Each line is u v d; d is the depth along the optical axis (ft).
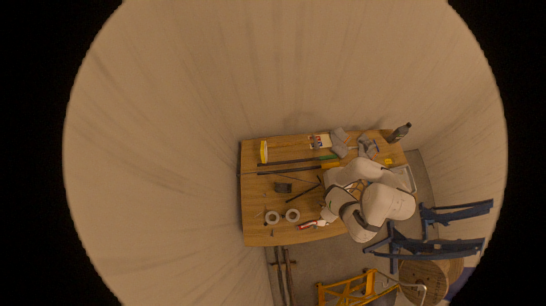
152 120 0.620
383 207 0.688
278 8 0.726
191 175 1.116
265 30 0.948
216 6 0.569
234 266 1.466
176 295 0.328
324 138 2.520
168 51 0.615
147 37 0.319
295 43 1.129
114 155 0.293
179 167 0.942
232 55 1.158
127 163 0.391
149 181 0.566
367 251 3.441
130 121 0.411
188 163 1.091
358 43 1.067
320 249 3.818
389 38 0.878
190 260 0.709
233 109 2.002
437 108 2.040
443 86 1.264
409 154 5.502
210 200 1.410
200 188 1.244
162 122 0.735
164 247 0.508
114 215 0.216
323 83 1.715
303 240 1.712
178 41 0.691
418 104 2.023
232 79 1.475
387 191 0.717
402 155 2.341
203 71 1.240
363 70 1.452
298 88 1.784
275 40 1.076
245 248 2.172
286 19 0.849
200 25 0.699
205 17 0.638
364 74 1.518
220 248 1.299
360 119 2.627
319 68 1.470
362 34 0.938
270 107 2.099
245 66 1.337
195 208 1.069
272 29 0.947
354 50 1.171
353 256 3.562
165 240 0.549
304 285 3.127
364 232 0.724
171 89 0.797
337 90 1.847
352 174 1.411
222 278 1.033
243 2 0.609
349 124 2.792
